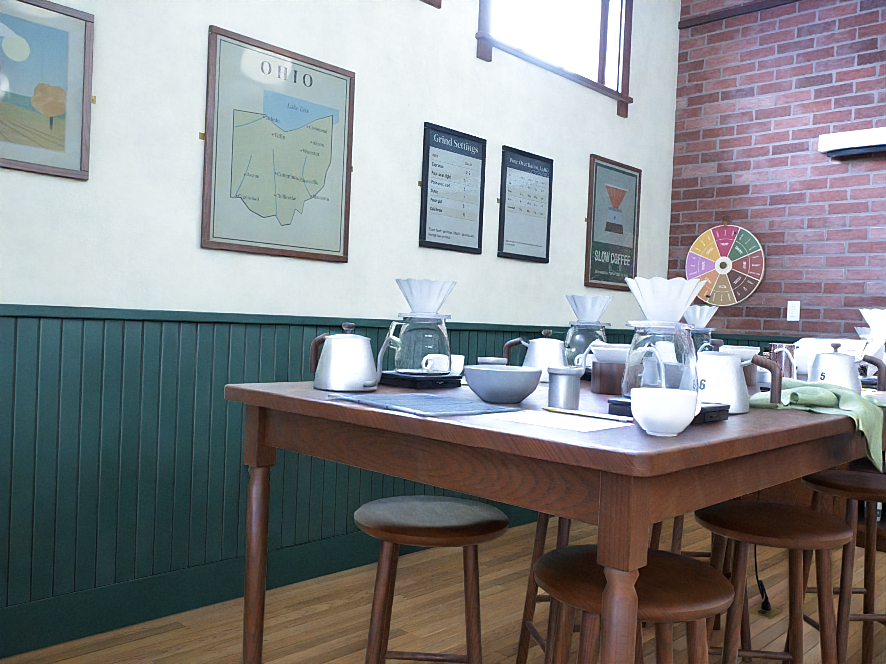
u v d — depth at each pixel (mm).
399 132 3438
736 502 1970
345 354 1548
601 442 1020
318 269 3155
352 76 3210
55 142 2399
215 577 2857
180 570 2758
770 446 1226
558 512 1091
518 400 1467
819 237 4576
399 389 1649
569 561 1421
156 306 2670
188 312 2719
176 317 2687
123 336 2581
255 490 1582
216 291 2831
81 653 2409
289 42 3008
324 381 1549
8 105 2301
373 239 3357
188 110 2723
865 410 1558
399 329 3475
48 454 2426
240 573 2933
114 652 2427
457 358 1930
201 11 2741
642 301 1333
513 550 3697
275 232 2983
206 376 2803
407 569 3350
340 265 3235
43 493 2421
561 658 1464
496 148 3912
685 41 5168
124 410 2593
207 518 2832
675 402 1082
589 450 999
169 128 2676
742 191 4892
